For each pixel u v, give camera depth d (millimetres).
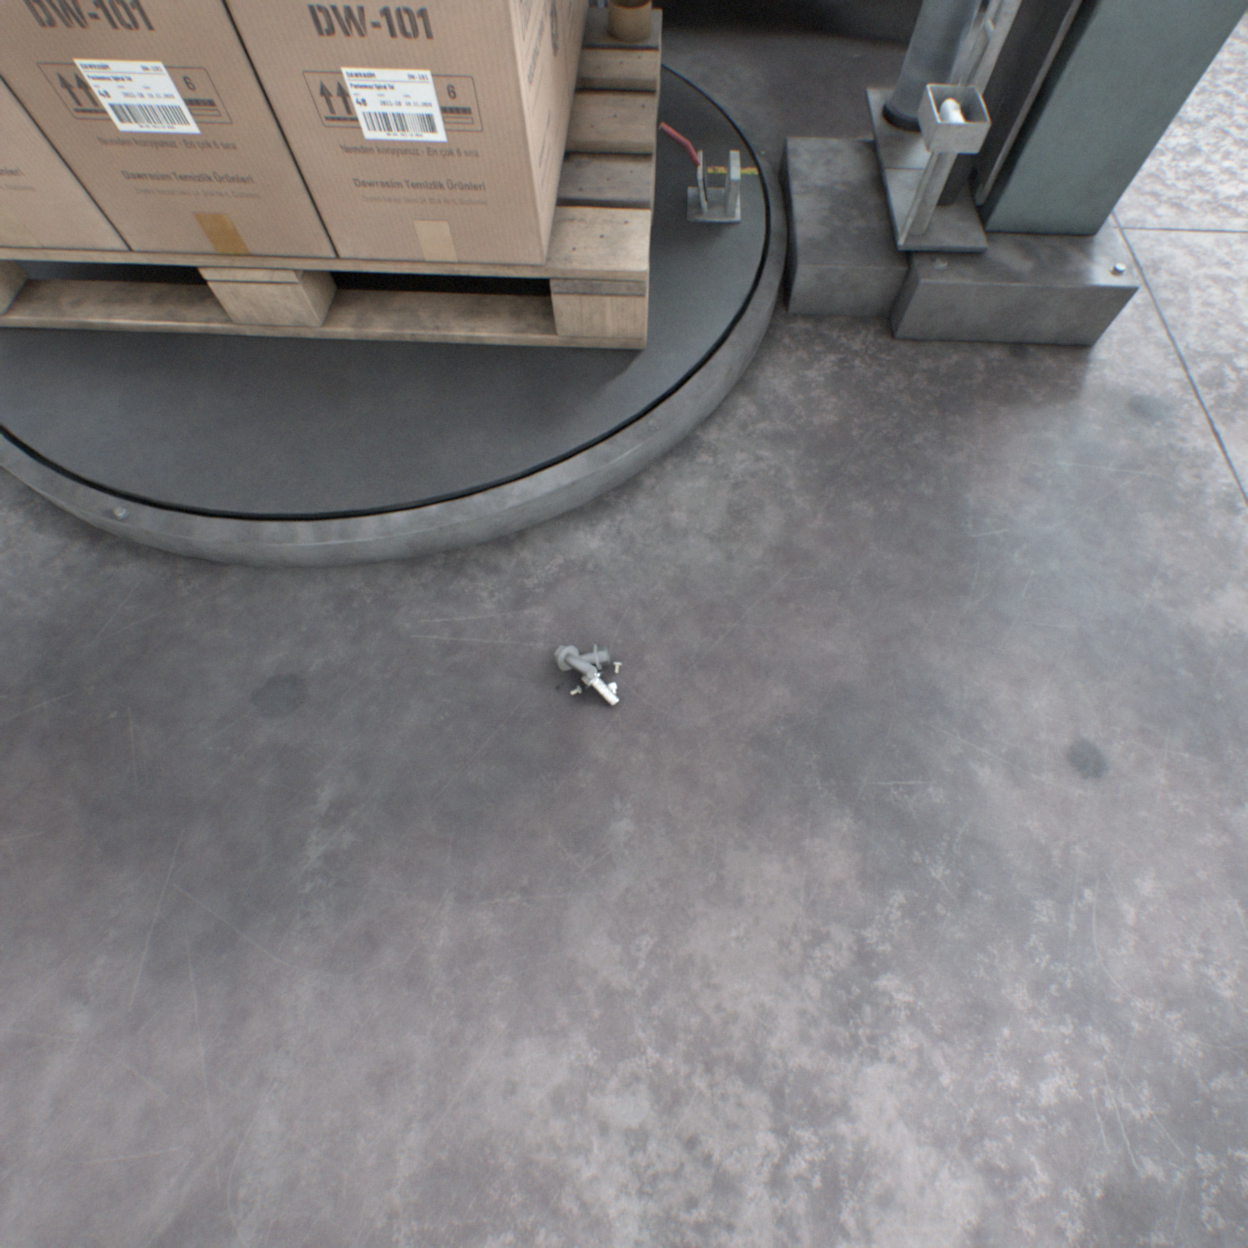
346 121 744
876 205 1165
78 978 697
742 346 1050
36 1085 655
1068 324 1108
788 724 832
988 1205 619
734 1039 678
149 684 849
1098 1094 659
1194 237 1291
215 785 791
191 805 780
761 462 1024
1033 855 762
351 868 750
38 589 911
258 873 746
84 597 906
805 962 710
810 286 1127
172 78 712
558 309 964
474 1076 661
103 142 776
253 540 875
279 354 1018
